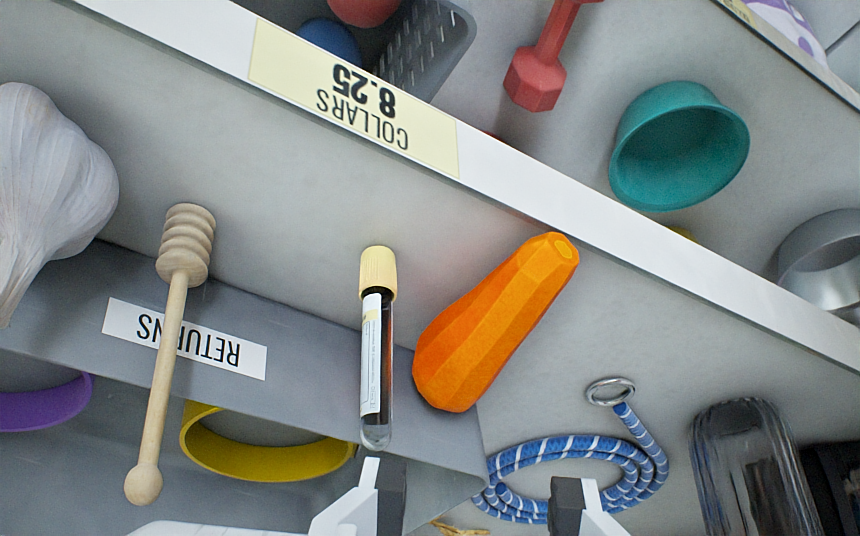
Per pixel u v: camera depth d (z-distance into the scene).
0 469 0.418
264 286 0.345
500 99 0.691
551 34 0.594
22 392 0.403
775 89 0.695
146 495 0.239
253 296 0.344
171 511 0.464
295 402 0.325
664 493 0.572
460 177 0.293
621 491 0.542
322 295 0.352
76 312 0.286
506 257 0.335
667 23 0.634
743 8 0.647
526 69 0.616
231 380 0.311
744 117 0.720
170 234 0.291
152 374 0.291
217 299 0.329
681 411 0.464
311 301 0.356
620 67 0.668
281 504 0.509
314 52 0.277
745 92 0.696
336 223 0.313
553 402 0.447
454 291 0.354
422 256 0.332
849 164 0.777
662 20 0.631
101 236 0.313
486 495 0.537
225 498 0.487
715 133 0.721
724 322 0.385
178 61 0.246
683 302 0.369
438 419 0.372
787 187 0.801
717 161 0.721
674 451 0.511
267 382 0.322
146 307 0.305
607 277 0.350
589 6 0.618
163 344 0.270
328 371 0.346
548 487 0.553
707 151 0.732
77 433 0.444
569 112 0.706
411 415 0.363
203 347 0.311
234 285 0.343
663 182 0.749
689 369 0.422
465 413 0.386
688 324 0.385
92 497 0.440
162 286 0.315
